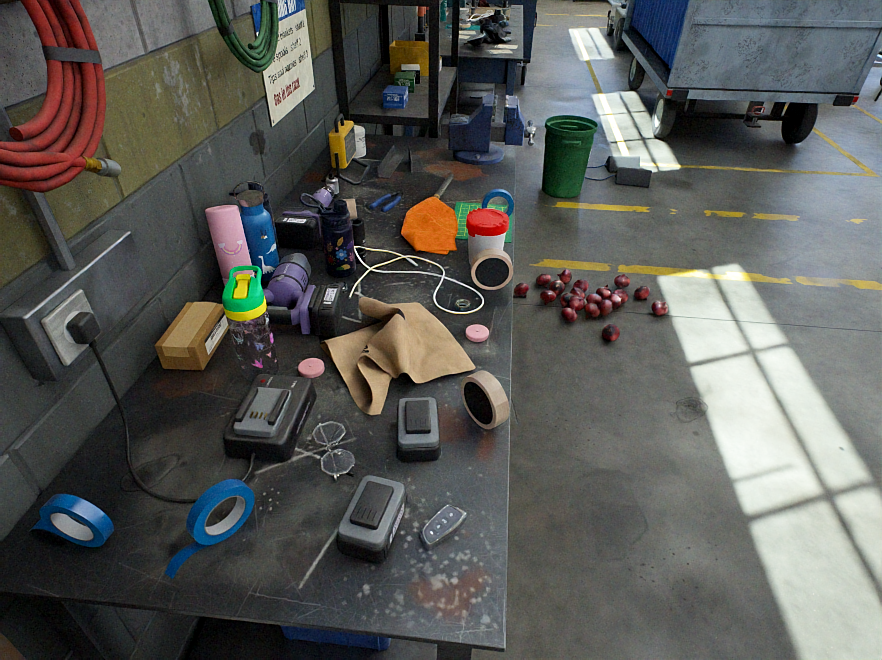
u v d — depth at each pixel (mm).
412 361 1103
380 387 1028
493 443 972
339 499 875
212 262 1344
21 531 825
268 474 910
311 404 1021
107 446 951
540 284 3007
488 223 1366
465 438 980
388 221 1642
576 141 3685
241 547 808
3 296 785
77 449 948
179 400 1040
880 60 6631
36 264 838
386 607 744
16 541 812
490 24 3999
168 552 801
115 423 993
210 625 1401
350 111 2293
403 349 1060
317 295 1200
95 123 805
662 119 4807
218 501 773
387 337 1086
